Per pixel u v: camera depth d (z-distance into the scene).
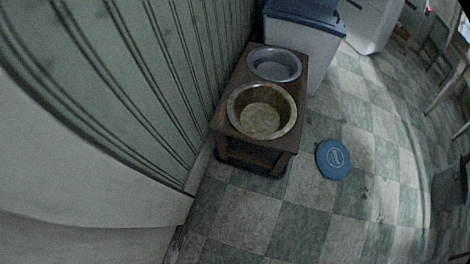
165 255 0.546
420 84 0.793
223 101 0.495
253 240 0.559
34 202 0.091
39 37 0.068
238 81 0.524
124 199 0.251
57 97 0.116
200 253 0.553
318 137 0.705
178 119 0.386
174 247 0.562
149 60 0.236
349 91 0.801
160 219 0.403
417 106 0.701
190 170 0.551
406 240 0.386
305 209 0.583
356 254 0.453
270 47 0.589
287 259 0.508
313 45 0.539
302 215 0.575
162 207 0.399
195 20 0.309
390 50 1.004
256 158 0.603
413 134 0.623
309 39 0.524
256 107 0.550
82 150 0.156
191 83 0.392
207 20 0.355
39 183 0.099
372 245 0.448
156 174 0.357
